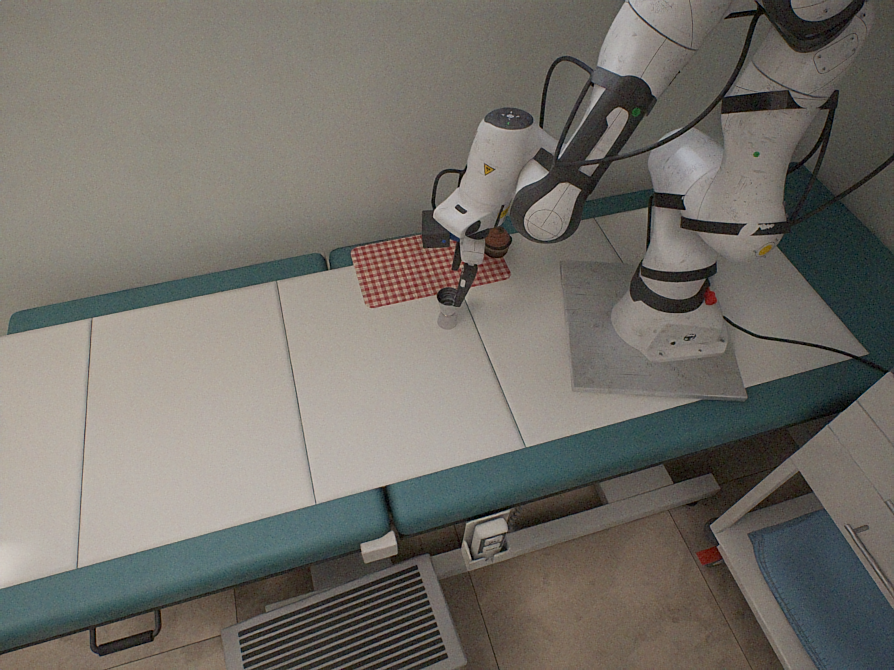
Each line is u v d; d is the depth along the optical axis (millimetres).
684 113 1396
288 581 1559
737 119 802
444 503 979
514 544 1541
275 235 1329
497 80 1182
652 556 1619
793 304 1248
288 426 1053
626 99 733
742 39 1274
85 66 943
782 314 1231
